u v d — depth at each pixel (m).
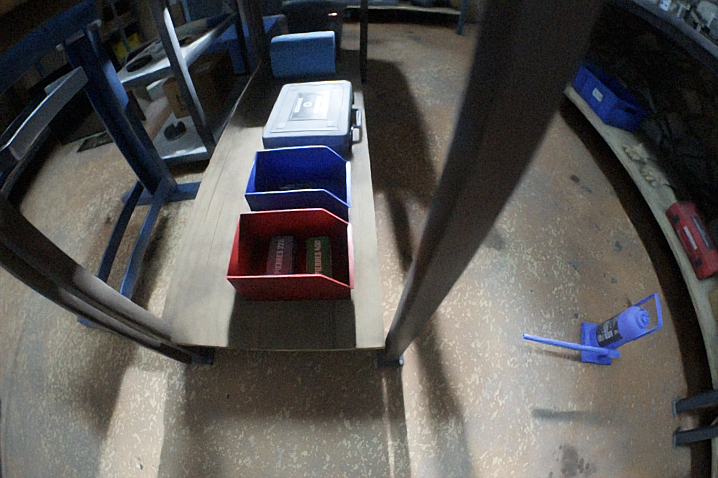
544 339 0.637
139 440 0.540
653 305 0.755
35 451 0.388
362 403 0.654
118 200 1.023
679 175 0.929
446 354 0.720
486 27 0.104
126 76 0.681
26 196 1.101
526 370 0.683
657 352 0.653
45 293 0.255
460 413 0.633
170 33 0.579
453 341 0.739
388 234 0.925
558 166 1.144
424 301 0.326
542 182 1.078
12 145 0.245
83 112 1.124
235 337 0.545
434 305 0.342
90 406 0.561
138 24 1.961
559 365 0.681
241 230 0.572
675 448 0.429
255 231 0.623
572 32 0.077
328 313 0.580
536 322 0.758
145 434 0.554
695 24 0.344
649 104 1.044
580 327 0.739
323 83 0.935
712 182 0.695
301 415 0.633
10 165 0.268
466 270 0.856
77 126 1.192
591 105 1.138
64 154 1.303
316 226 0.620
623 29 1.027
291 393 0.663
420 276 0.283
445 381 0.681
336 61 1.224
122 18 1.708
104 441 0.510
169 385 0.645
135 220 0.959
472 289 0.822
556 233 0.935
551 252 0.891
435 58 1.727
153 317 0.482
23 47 0.198
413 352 0.725
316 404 0.650
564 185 1.077
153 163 0.825
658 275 0.826
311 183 0.767
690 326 0.680
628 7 0.573
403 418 0.632
